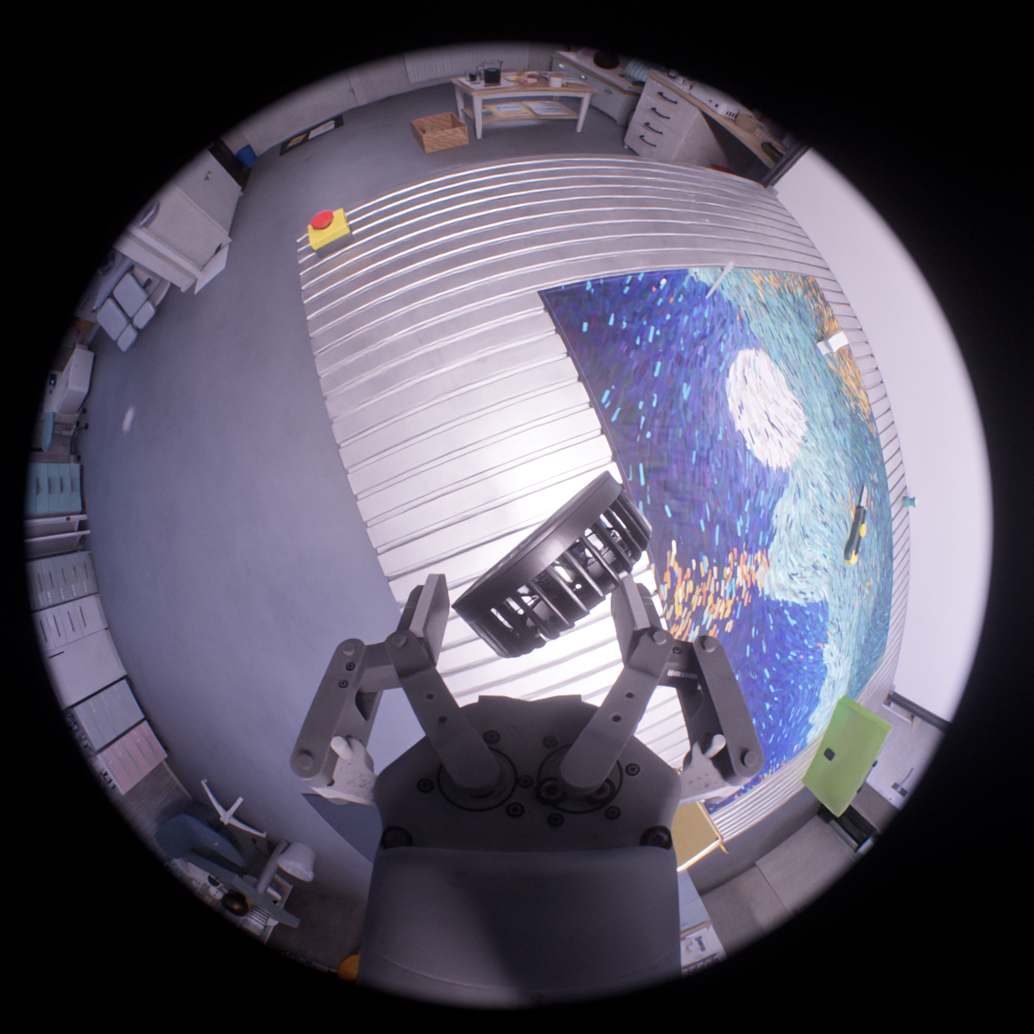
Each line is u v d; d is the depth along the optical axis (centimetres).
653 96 49.3
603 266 43.9
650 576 47.6
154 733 133.5
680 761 50.7
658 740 50.2
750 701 50.1
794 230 41.9
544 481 47.5
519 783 7.4
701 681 9.8
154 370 113.6
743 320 44.6
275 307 115.6
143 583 123.8
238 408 119.2
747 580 48.0
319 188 107.8
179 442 118.9
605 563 13.0
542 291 44.1
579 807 6.6
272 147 94.5
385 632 127.8
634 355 45.1
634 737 8.4
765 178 36.4
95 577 121.4
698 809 37.8
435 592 14.4
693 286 44.1
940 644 31.2
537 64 77.1
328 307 43.9
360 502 46.0
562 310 44.4
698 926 61.5
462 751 7.5
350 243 42.1
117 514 119.6
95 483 116.3
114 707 94.1
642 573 47.6
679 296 44.3
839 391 45.8
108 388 110.3
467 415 46.0
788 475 46.9
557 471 46.3
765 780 53.0
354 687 10.2
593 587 12.9
